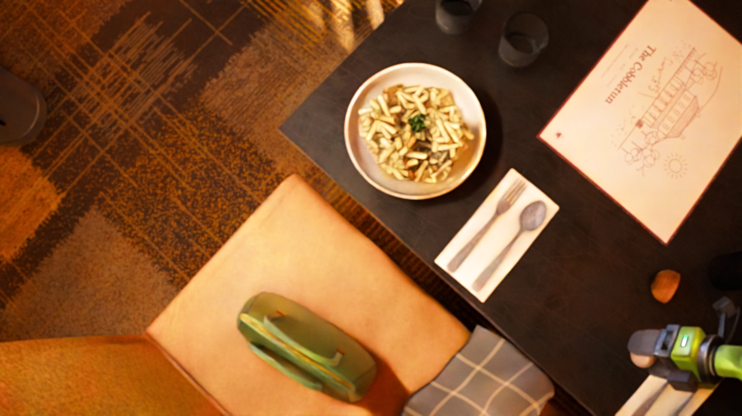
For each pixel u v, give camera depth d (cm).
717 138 109.6
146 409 98.6
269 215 139.7
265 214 139.5
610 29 112.7
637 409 103.0
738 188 108.4
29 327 180.4
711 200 108.2
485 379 132.8
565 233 107.8
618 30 112.7
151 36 192.0
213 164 186.2
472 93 106.2
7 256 183.4
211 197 184.8
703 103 110.5
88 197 185.4
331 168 109.9
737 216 107.8
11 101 169.3
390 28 113.2
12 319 180.7
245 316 115.2
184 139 187.3
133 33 192.3
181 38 191.7
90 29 192.8
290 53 190.4
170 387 117.6
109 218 184.5
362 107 109.0
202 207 184.5
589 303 106.2
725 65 111.5
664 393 103.4
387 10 191.9
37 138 188.2
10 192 186.0
